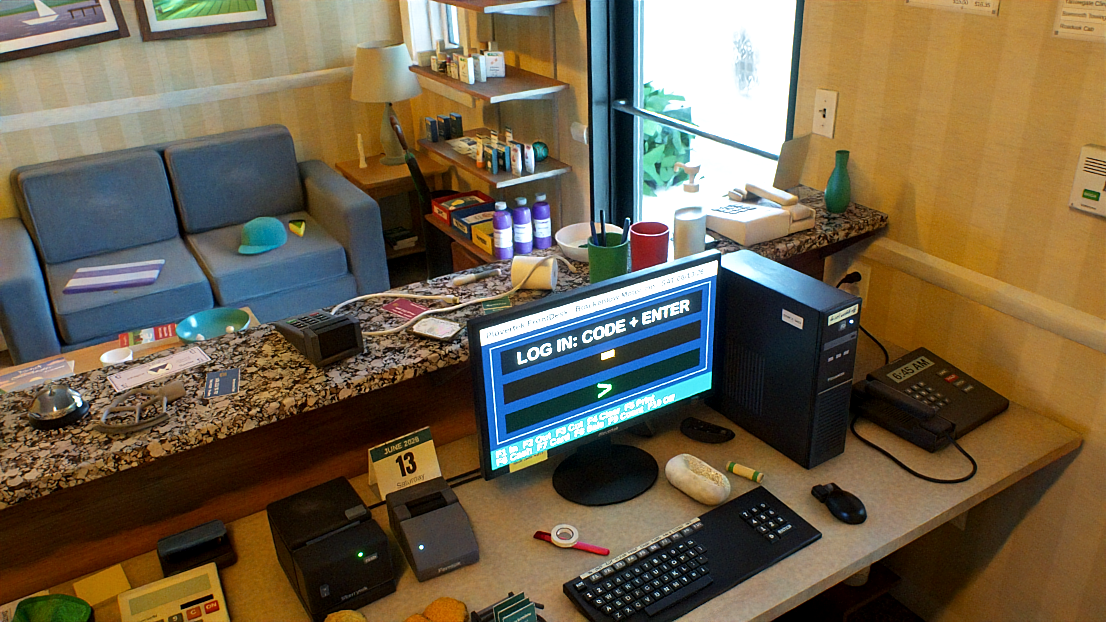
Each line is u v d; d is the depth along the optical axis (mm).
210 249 3714
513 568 1488
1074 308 1746
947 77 1850
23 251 3325
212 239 3816
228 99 4007
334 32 4143
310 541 1381
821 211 2064
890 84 1976
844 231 1972
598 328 1534
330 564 1348
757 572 1451
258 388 1443
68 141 3735
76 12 3567
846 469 1693
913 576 2321
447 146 3533
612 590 1402
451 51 3518
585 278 1779
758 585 1432
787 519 1549
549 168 3224
